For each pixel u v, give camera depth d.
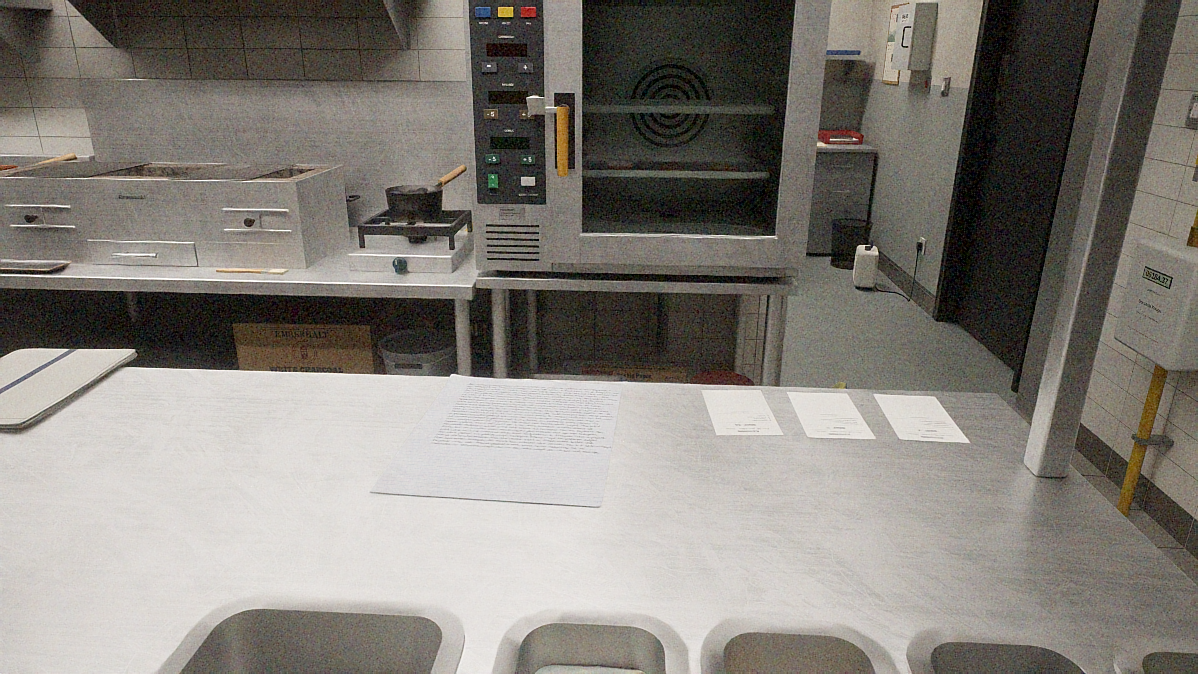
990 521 0.686
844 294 4.504
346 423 0.861
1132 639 0.454
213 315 2.998
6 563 0.622
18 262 2.269
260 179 2.218
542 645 0.465
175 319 3.013
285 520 0.681
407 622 0.471
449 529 0.670
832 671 0.459
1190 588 0.601
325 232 2.383
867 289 4.604
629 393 0.942
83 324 2.763
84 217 2.241
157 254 2.256
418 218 2.291
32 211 2.240
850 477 0.757
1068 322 0.708
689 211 2.413
